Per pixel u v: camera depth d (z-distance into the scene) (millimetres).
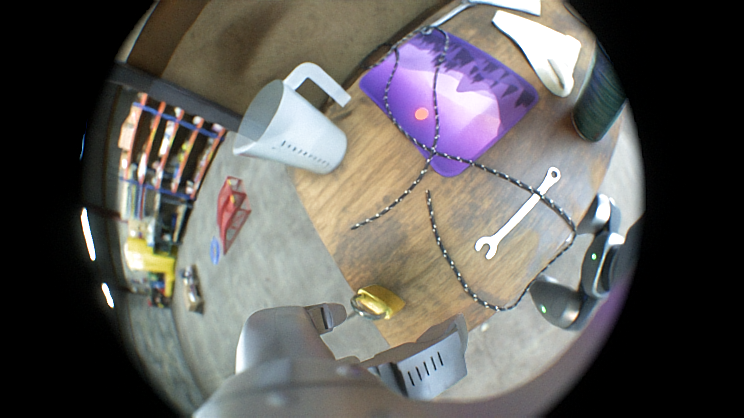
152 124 1984
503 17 228
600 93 80
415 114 294
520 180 204
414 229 266
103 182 1822
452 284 225
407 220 273
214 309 2359
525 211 192
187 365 3911
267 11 222
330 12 279
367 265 289
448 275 230
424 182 271
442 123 269
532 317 701
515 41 212
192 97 239
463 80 261
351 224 316
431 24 313
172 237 4154
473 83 252
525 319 721
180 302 3838
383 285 270
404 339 236
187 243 3544
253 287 1844
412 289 249
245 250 2017
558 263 694
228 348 2046
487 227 218
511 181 209
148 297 4223
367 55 395
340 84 422
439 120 272
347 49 362
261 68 301
